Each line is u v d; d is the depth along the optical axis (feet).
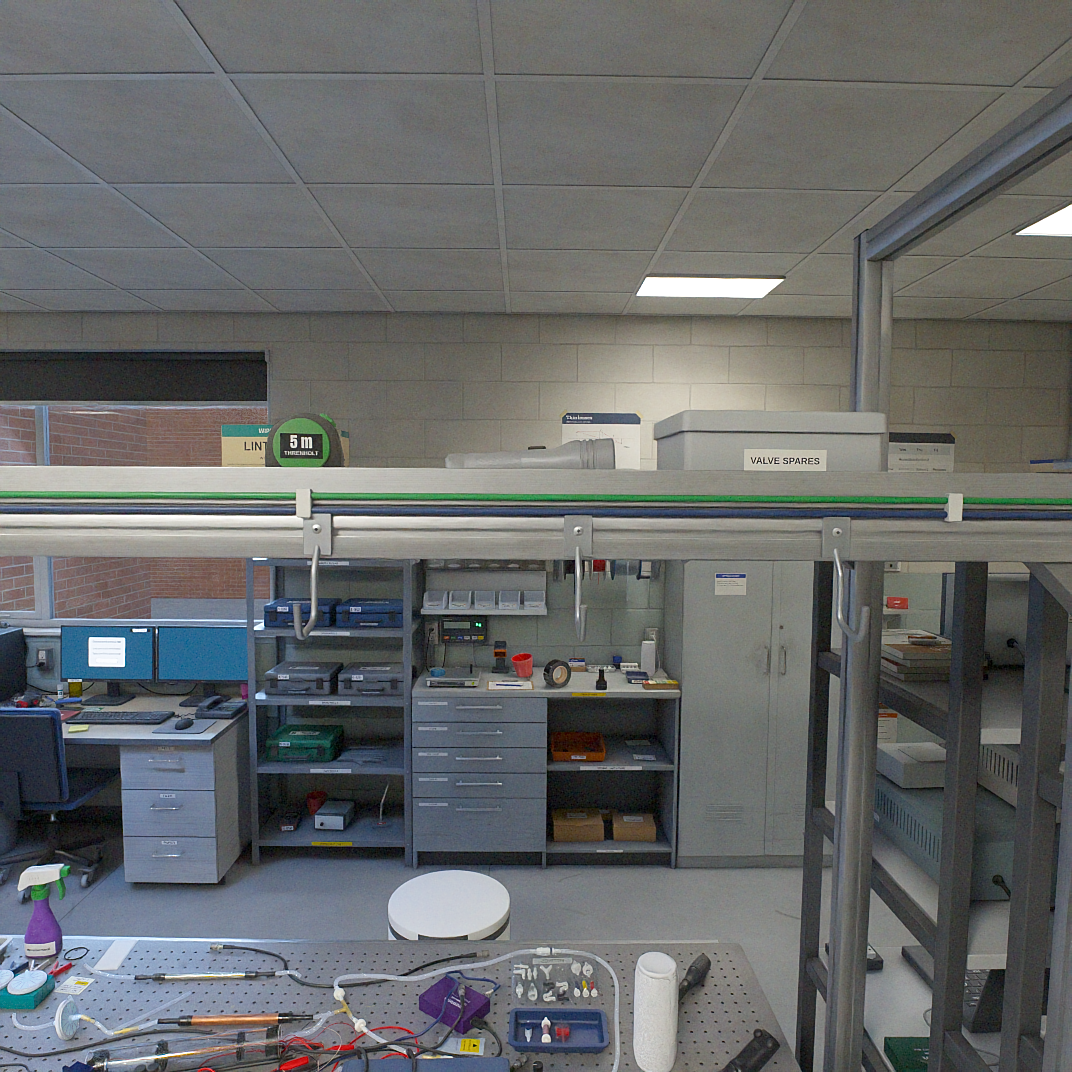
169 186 7.493
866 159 6.803
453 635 12.963
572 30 4.934
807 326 12.972
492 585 13.142
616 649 13.292
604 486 2.052
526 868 11.948
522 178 7.321
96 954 4.910
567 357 12.960
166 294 11.713
